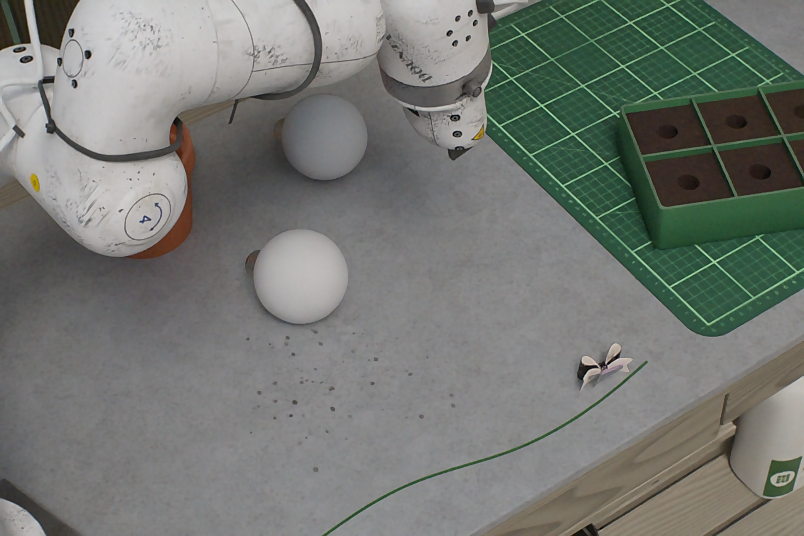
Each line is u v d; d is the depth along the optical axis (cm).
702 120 121.8
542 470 104.5
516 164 127.2
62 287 120.6
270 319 116.5
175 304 118.3
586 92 133.1
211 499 104.7
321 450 107.1
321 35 79.5
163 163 77.7
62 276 121.5
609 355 110.0
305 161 122.8
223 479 105.8
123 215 76.9
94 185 75.8
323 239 112.4
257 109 134.9
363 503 103.5
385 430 108.0
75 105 73.9
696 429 119.4
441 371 111.5
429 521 102.1
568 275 117.6
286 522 102.9
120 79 72.4
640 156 119.1
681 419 109.1
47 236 125.0
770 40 137.0
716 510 178.6
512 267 118.6
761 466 174.6
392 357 112.8
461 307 116.0
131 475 106.6
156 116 74.9
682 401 107.9
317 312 111.9
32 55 82.8
